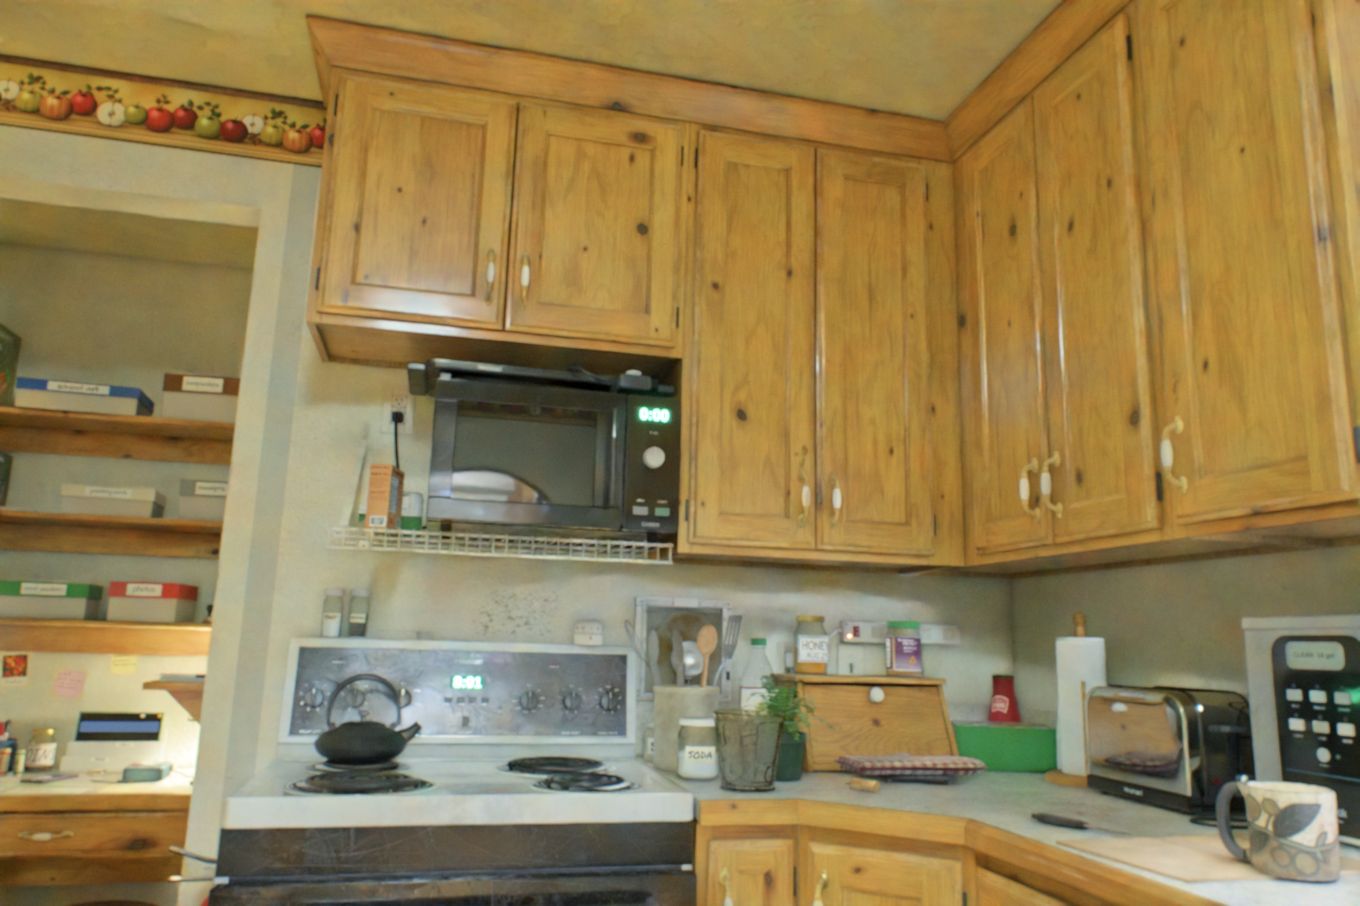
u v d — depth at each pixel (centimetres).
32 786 270.8
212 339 341.1
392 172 206.3
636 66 219.2
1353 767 139.3
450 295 203.6
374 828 156.1
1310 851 117.1
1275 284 142.7
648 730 220.2
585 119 218.5
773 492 214.0
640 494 200.4
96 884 303.2
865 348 226.1
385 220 204.1
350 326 200.2
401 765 198.1
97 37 213.8
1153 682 205.6
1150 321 169.6
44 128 221.4
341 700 207.2
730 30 205.4
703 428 211.9
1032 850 138.2
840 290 226.3
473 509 191.6
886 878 161.0
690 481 209.8
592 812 164.1
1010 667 255.5
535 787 172.8
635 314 213.0
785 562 242.9
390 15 203.5
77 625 294.2
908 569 246.8
